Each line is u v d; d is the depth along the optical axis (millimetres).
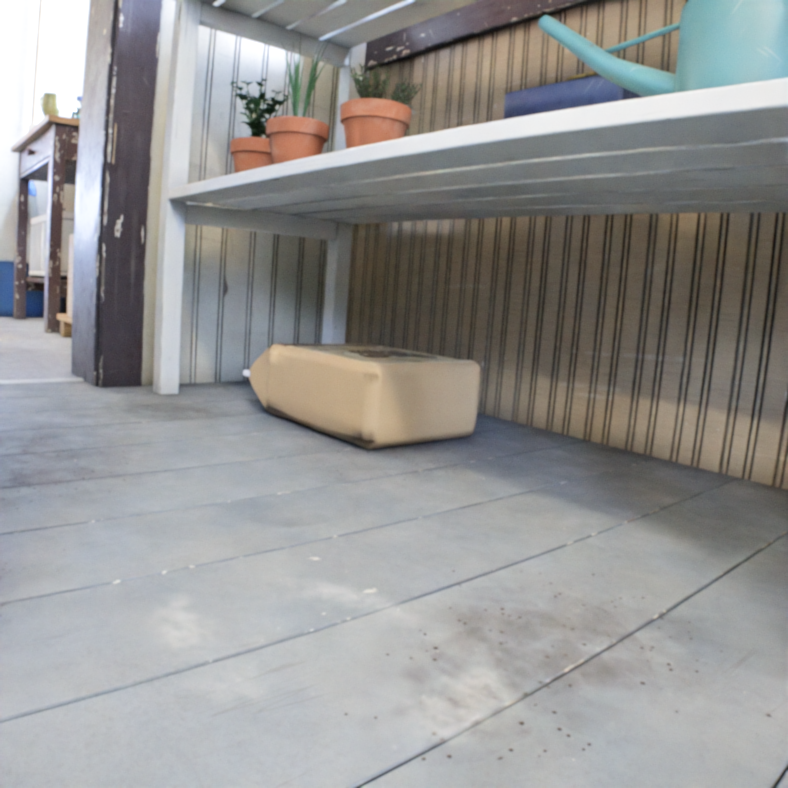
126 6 1195
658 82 571
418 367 979
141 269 1311
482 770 307
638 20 1014
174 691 351
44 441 851
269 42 1303
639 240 1042
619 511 742
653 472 934
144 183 1285
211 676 370
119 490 685
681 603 514
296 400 1064
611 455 1028
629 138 537
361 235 1600
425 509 709
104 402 1148
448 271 1379
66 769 279
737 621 477
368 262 1583
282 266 1547
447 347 1389
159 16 1241
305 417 1048
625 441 1077
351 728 334
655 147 557
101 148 1238
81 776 276
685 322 988
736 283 922
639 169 654
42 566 486
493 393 1297
